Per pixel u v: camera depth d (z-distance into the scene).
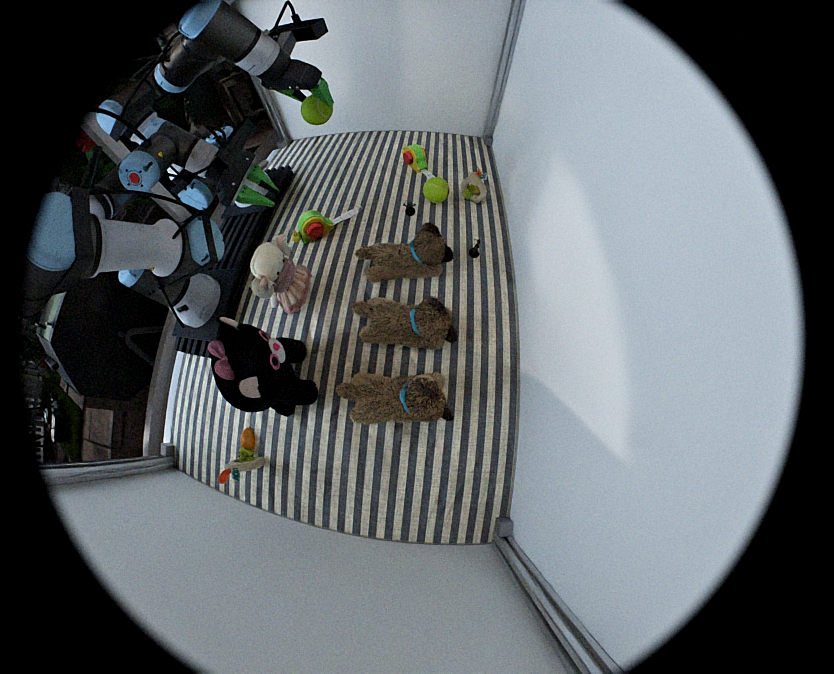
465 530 0.339
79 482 0.118
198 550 0.171
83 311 0.350
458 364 0.425
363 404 0.354
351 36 0.327
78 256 0.077
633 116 0.110
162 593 0.080
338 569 0.236
